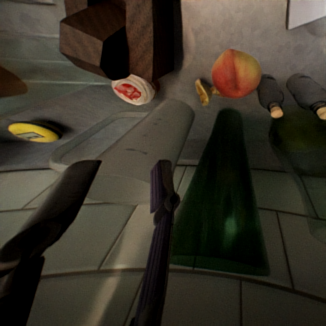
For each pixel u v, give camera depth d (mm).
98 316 207
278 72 235
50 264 247
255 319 193
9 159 383
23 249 61
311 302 201
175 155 345
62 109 342
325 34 197
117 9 163
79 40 141
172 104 306
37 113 355
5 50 260
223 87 180
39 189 338
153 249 84
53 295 225
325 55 214
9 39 248
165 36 188
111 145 389
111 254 243
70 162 359
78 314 210
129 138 406
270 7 181
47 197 75
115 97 306
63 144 407
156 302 69
